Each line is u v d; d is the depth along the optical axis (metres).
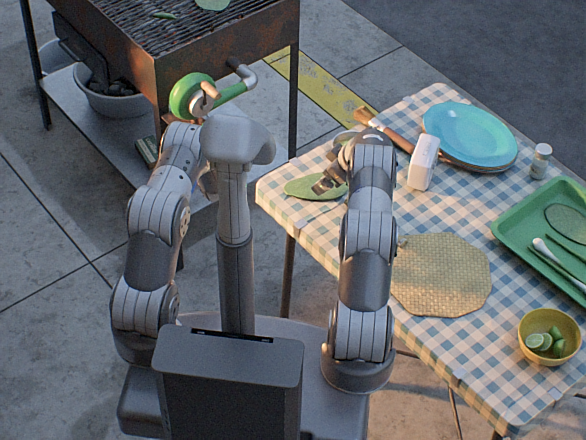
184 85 2.572
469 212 2.378
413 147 2.488
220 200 1.362
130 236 1.755
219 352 1.506
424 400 2.932
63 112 3.435
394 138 2.512
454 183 2.442
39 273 3.222
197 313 1.908
